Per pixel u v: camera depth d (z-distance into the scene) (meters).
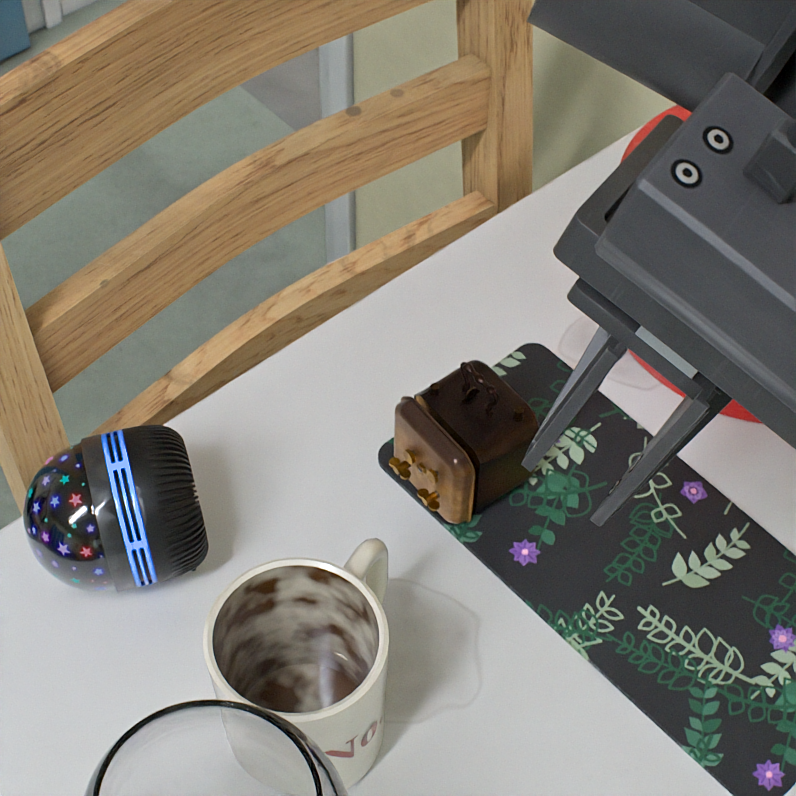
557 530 0.722
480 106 0.855
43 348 0.709
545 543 0.717
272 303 0.859
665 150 0.293
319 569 0.599
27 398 0.713
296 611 0.630
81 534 0.644
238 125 2.027
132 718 0.656
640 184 0.288
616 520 0.727
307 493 0.740
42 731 0.650
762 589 0.700
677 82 0.348
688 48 0.337
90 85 0.648
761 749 0.643
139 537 0.652
